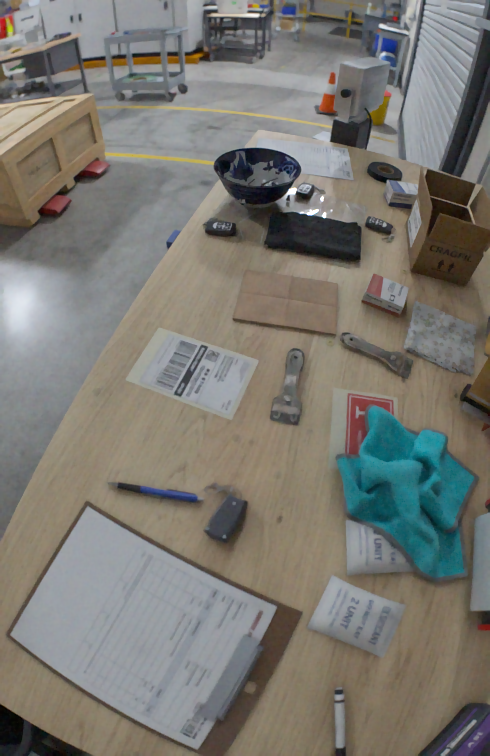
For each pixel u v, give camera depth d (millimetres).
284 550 450
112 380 583
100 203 2382
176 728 322
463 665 350
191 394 569
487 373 514
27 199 2105
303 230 766
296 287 683
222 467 510
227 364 597
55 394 1591
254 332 632
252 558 445
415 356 608
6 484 1365
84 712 328
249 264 722
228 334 630
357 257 721
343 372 590
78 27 4224
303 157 975
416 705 328
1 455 1431
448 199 717
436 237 631
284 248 740
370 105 954
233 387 575
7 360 1690
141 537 455
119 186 2498
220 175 742
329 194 867
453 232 607
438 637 376
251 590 421
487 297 690
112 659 369
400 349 615
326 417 549
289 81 4012
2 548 438
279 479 500
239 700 346
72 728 313
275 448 524
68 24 4173
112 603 407
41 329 1790
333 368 594
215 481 499
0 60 3052
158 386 576
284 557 445
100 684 349
